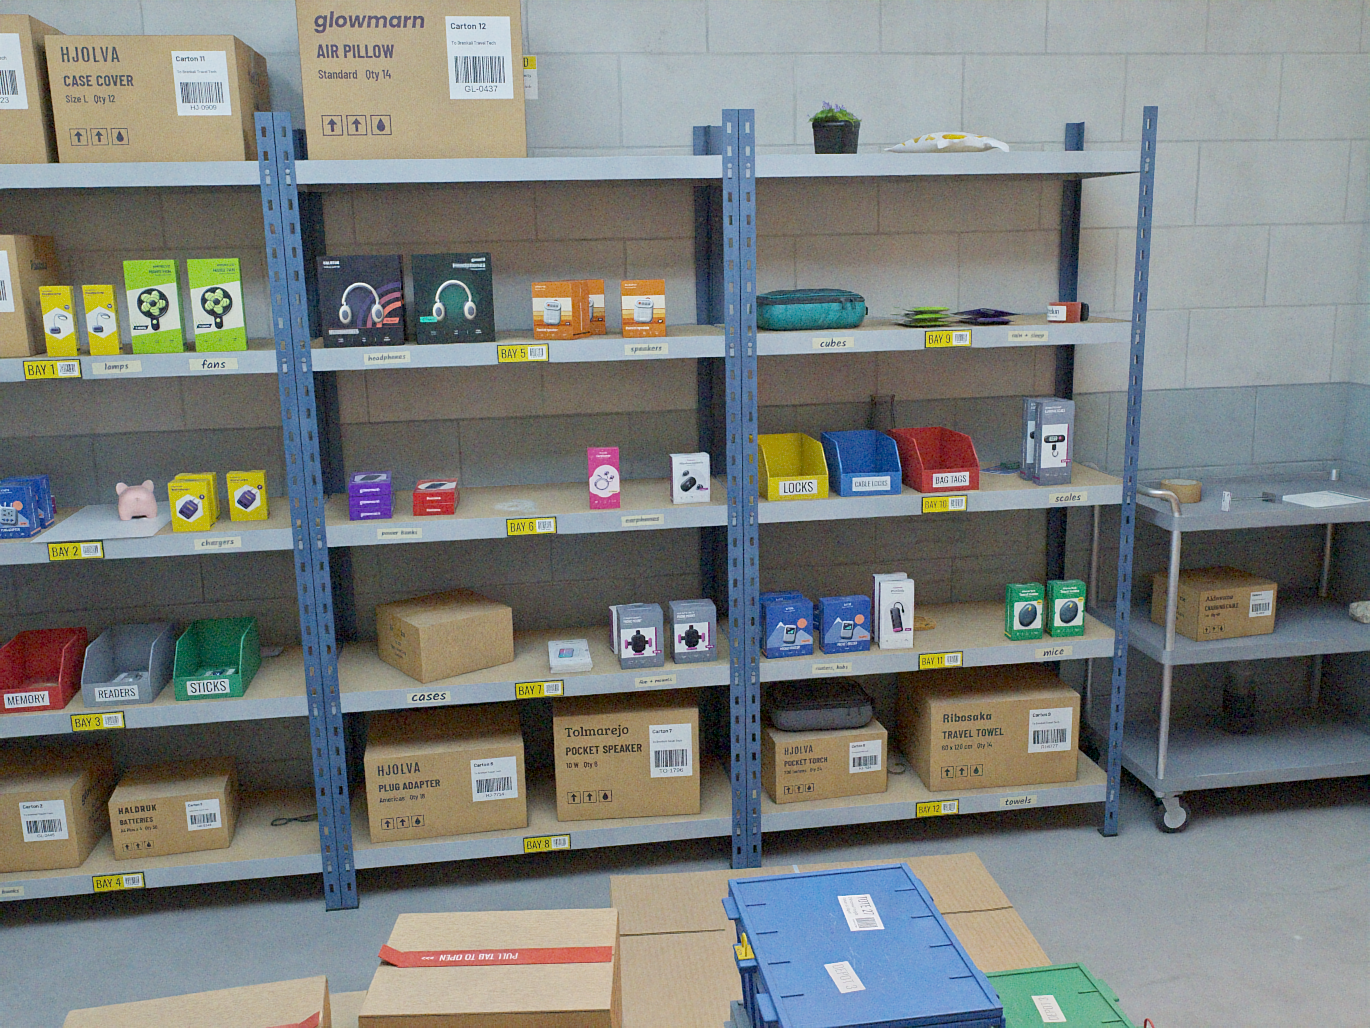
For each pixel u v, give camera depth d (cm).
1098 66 329.7
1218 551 364.7
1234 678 356.0
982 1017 164.2
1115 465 354.1
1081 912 293.9
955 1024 163.9
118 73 260.7
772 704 323.6
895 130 325.2
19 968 280.5
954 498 303.9
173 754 330.6
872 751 322.1
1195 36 332.0
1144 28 329.5
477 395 323.1
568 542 334.8
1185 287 346.2
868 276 332.1
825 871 200.6
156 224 303.0
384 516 289.7
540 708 343.3
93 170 260.3
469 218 313.7
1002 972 209.4
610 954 180.2
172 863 295.8
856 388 338.0
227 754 332.8
